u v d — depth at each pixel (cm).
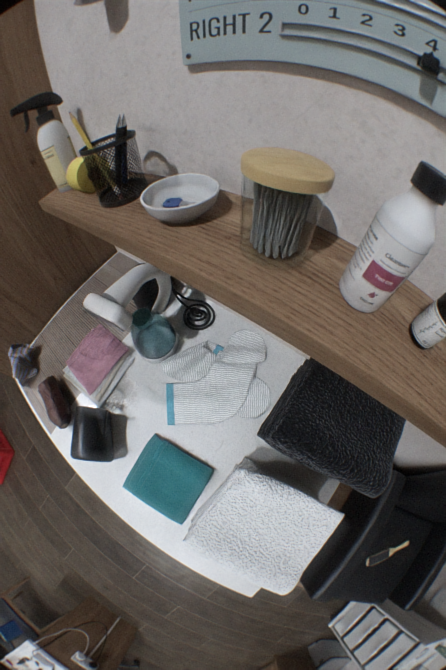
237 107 15.3
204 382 46.8
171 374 45.9
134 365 49.4
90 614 45.7
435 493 35.6
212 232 22.3
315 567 47.5
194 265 20.1
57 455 113.2
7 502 87.7
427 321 14.2
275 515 26.9
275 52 7.6
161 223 23.3
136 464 39.1
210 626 60.2
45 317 55.0
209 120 18.1
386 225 10.9
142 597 70.6
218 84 13.2
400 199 9.6
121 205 25.7
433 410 13.6
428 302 18.7
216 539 24.5
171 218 20.8
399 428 26.7
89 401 45.3
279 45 6.7
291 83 10.5
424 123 6.8
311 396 30.0
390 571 40.8
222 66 11.0
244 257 20.6
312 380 31.1
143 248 21.9
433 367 15.4
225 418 44.0
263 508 27.4
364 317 17.7
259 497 27.7
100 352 48.9
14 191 27.3
